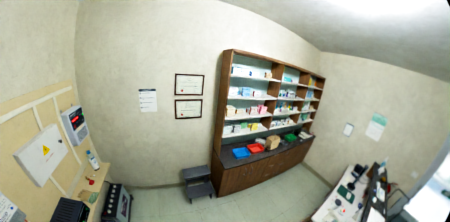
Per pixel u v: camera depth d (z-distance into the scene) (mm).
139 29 850
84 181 607
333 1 458
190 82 1243
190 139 1513
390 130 704
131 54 913
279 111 1744
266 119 1694
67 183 415
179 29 998
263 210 1444
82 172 678
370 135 1055
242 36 1251
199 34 1087
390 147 665
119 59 878
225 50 1174
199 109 1398
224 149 1625
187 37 1059
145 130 1244
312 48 1764
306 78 1704
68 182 431
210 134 1599
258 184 1960
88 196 493
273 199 1630
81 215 299
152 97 1151
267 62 1485
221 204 1550
